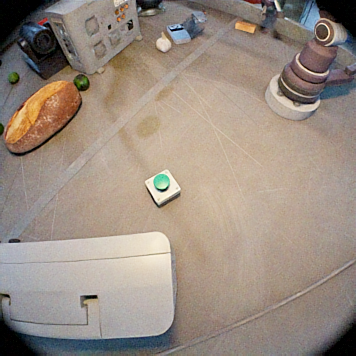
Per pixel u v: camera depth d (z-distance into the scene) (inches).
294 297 15.46
